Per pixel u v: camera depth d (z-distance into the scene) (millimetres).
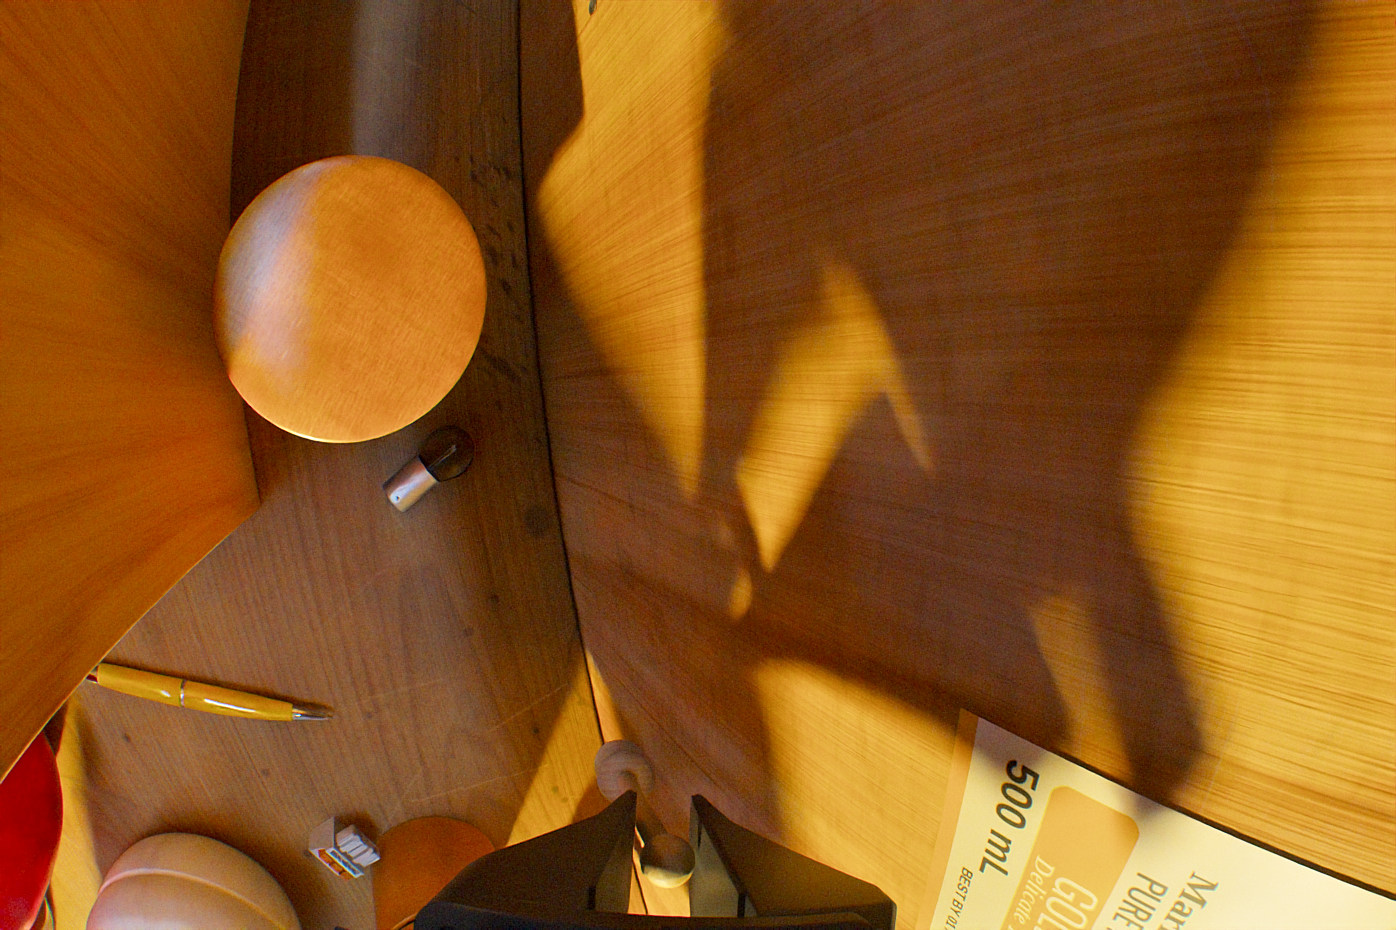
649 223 144
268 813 201
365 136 199
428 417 235
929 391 80
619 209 159
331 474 214
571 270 204
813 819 128
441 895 55
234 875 160
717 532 143
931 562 85
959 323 73
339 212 115
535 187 231
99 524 70
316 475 210
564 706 286
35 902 70
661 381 155
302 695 212
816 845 128
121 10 54
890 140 75
